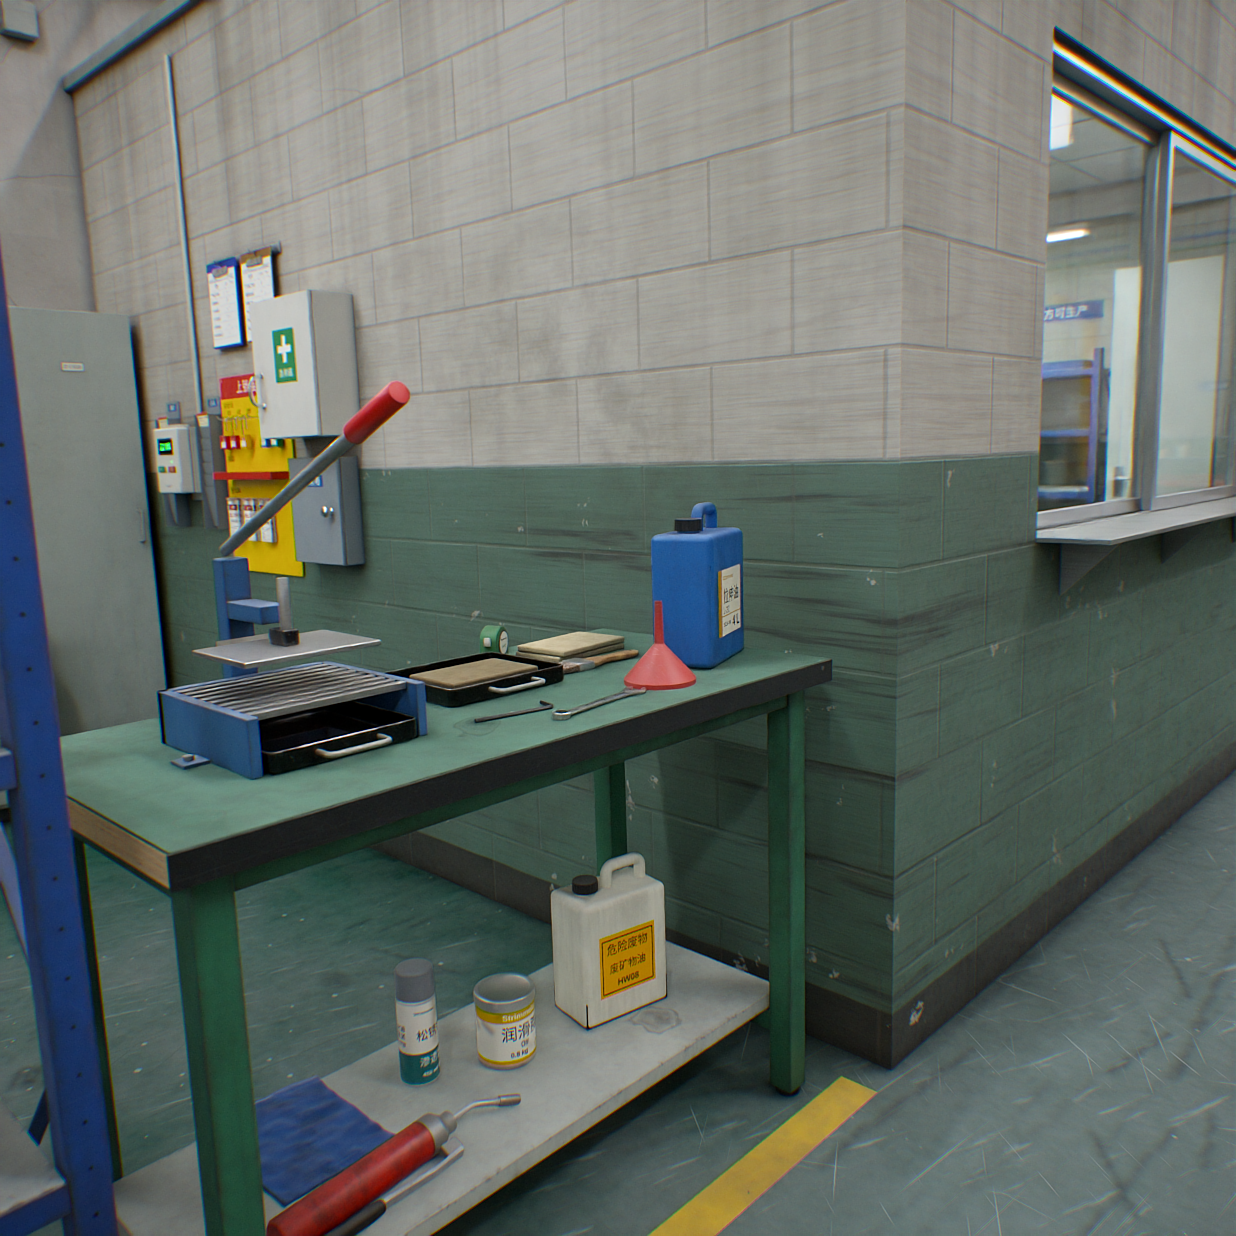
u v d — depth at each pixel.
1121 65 2.460
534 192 2.429
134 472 4.027
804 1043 2.006
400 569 3.016
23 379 3.722
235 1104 1.149
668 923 2.452
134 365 4.088
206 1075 1.124
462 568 2.813
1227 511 2.955
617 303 2.297
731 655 1.906
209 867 1.064
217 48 3.326
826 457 1.984
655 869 2.457
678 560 1.801
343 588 3.245
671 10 2.091
